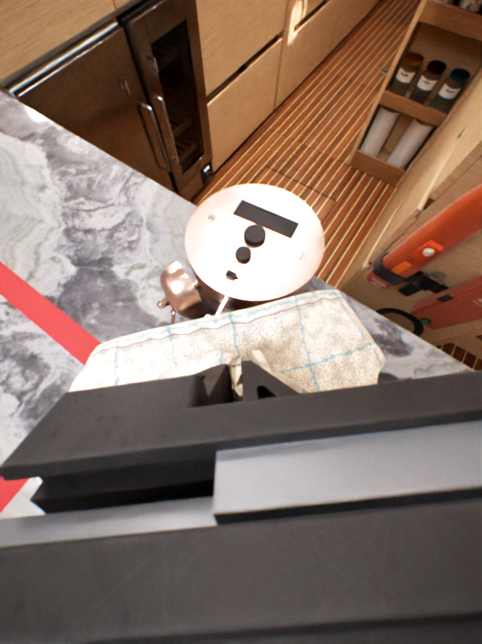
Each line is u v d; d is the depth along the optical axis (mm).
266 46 1205
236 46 1006
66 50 595
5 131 297
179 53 869
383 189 1364
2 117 305
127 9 653
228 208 190
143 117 813
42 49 549
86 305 221
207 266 173
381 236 776
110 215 255
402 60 1050
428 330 839
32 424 189
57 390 197
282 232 183
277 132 1516
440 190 486
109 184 269
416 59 991
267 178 1390
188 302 173
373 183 1378
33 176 273
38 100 573
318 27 1441
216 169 1362
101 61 633
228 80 1116
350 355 171
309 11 1285
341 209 1317
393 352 207
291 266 173
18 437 186
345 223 1287
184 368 120
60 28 554
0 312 219
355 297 929
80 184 269
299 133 1513
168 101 937
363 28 1904
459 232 473
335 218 1297
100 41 611
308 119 1556
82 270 233
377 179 1388
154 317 218
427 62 1030
